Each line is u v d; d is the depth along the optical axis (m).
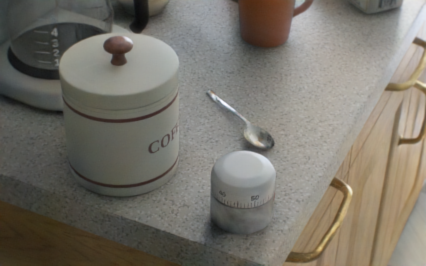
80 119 0.845
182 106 1.023
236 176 0.822
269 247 0.835
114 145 0.850
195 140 0.970
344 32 1.170
